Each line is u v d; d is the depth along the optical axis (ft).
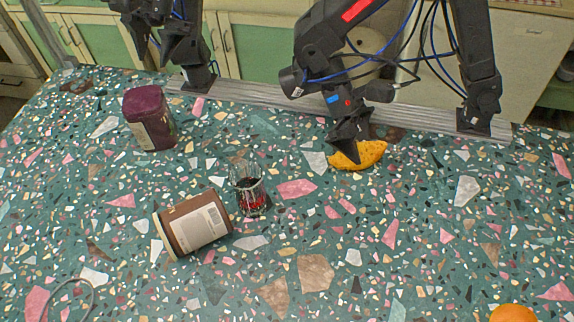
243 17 4.856
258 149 2.585
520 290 1.896
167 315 1.931
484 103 2.205
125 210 2.343
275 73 5.535
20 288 2.049
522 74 4.296
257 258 2.104
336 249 2.110
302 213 2.263
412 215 2.211
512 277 1.942
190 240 1.969
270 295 1.972
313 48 1.943
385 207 2.255
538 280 1.920
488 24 1.831
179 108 2.879
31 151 2.702
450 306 1.877
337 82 2.123
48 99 3.056
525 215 2.160
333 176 2.414
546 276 1.929
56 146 2.717
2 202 2.430
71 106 2.979
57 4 5.202
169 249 1.922
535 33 3.857
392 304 1.905
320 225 2.207
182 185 2.437
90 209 2.360
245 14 4.814
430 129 2.573
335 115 2.237
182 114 2.837
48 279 2.078
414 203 2.259
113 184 2.472
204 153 2.591
